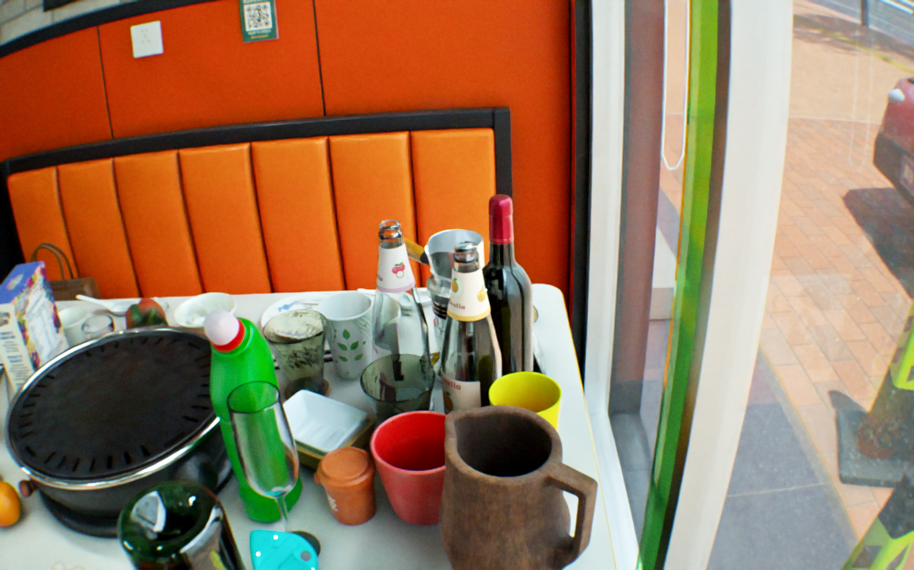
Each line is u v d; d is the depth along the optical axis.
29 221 1.763
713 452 0.892
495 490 0.614
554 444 0.652
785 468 1.850
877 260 2.924
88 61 1.658
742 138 0.698
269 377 0.747
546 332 1.146
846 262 2.918
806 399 2.112
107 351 0.948
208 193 1.724
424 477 0.739
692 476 0.912
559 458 0.638
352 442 0.875
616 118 1.589
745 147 0.702
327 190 1.731
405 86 1.707
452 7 1.615
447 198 1.726
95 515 0.764
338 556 0.756
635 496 1.738
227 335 0.702
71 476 0.710
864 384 2.145
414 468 0.850
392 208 1.741
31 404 0.836
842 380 2.179
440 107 1.731
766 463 1.879
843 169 4.005
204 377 0.887
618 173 1.650
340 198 1.737
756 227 0.744
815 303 2.631
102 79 1.685
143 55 1.651
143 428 0.793
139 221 1.762
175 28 1.629
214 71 1.686
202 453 0.789
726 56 0.669
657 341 2.466
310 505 0.829
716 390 0.845
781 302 2.651
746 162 0.710
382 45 1.660
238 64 1.679
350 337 1.015
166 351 0.944
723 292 0.782
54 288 1.643
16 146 1.764
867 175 3.917
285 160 1.692
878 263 2.898
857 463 1.781
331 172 1.733
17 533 0.749
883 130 3.019
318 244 1.788
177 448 0.765
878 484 1.714
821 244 3.088
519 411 0.692
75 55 1.648
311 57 1.673
